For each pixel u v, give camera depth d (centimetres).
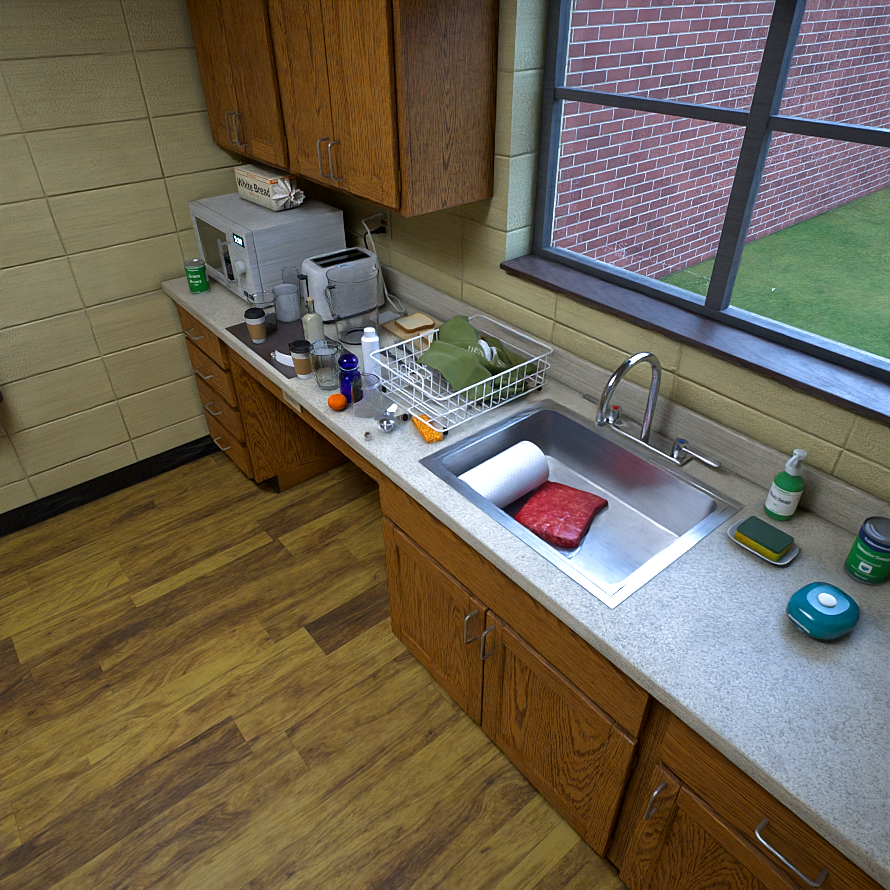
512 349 203.4
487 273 202.3
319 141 182.2
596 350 179.1
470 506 147.7
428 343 209.8
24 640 223.5
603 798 144.3
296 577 245.9
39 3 200.8
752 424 150.3
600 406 146.5
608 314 171.1
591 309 175.0
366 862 166.4
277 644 221.2
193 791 181.4
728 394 152.2
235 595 239.0
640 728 124.4
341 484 291.0
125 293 254.5
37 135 215.0
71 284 241.0
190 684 209.0
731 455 155.5
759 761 99.2
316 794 180.4
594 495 169.4
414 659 215.9
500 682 163.2
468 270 208.9
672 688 109.5
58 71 211.1
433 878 163.3
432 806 177.5
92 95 219.6
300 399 189.0
